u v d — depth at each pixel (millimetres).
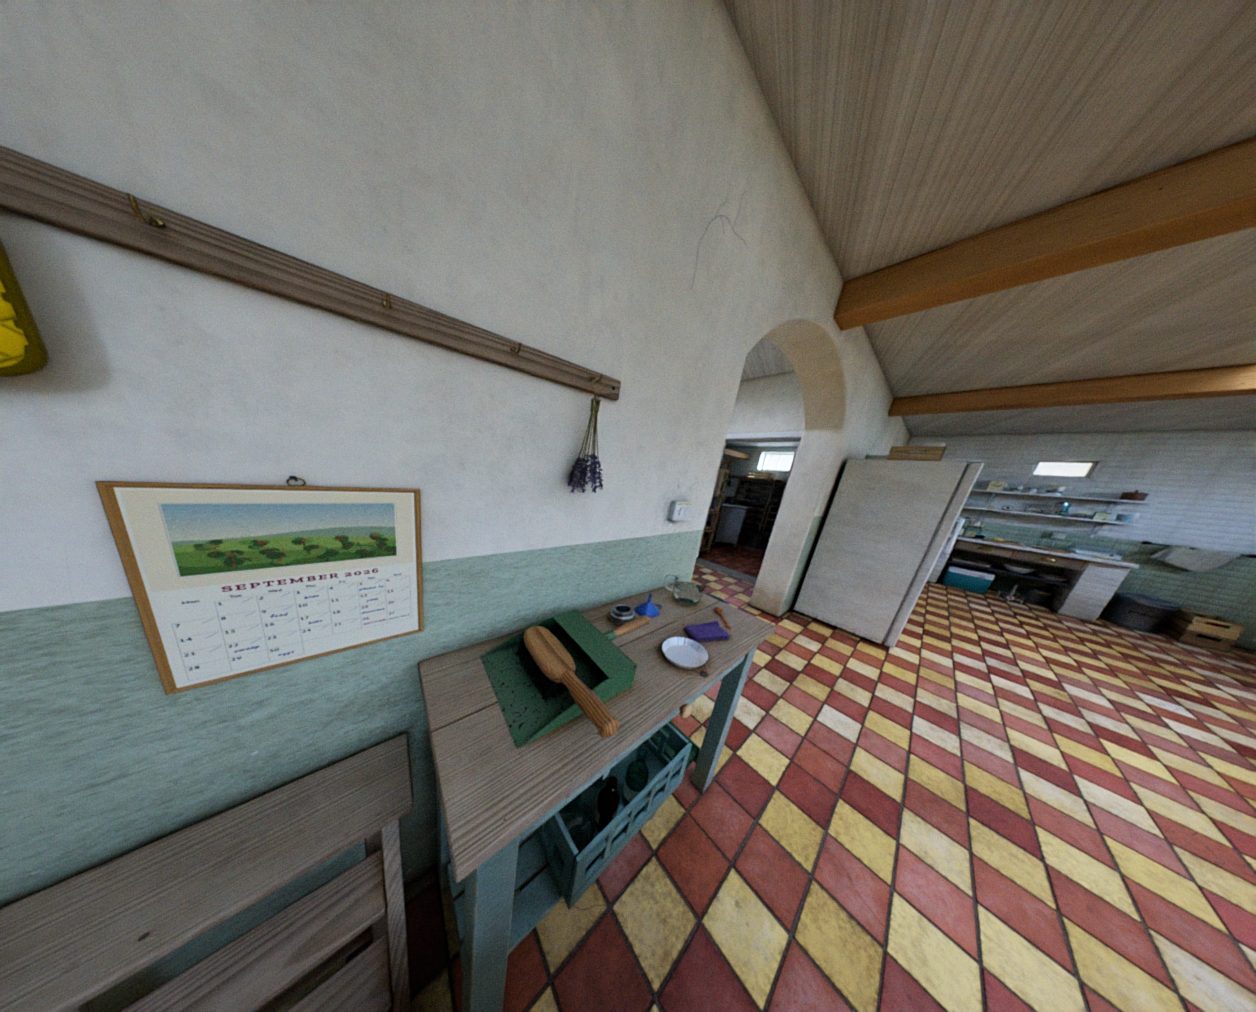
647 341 656
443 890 673
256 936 403
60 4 216
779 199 801
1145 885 813
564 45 409
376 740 530
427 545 488
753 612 2295
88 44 226
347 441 387
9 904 315
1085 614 2820
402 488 442
